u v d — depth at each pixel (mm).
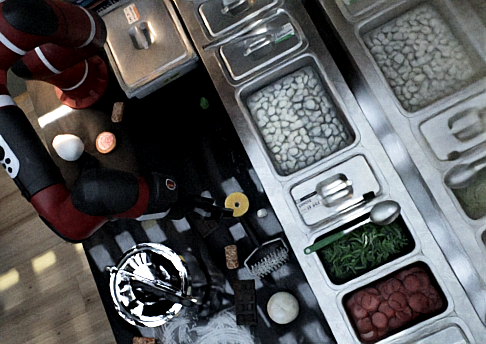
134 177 927
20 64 1350
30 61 1340
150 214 954
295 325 1404
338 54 1388
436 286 1246
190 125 1598
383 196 1286
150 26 1591
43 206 963
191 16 1524
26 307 2575
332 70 1387
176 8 1694
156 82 1576
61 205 948
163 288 1292
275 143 1429
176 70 1564
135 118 1649
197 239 1520
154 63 1561
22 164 961
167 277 1326
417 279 1253
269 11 1433
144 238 1560
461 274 1208
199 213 1013
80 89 1646
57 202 970
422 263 1252
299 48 1418
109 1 1695
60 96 1719
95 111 1690
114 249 1577
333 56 1390
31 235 2650
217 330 1452
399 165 1291
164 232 1549
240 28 1457
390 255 1292
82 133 1685
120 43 1604
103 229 1599
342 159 1330
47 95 1748
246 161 1531
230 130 1563
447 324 1197
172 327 1484
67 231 943
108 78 1693
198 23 1514
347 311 1291
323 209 1315
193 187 1555
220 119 1578
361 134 1334
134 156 1623
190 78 1631
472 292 1195
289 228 1330
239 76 1445
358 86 1357
